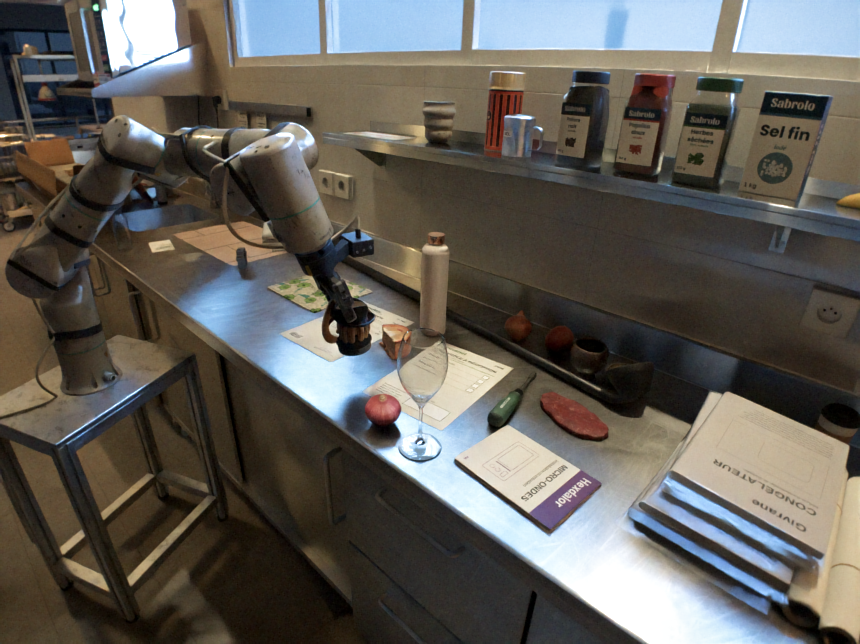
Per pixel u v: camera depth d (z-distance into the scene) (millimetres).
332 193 1849
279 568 1649
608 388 1102
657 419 1003
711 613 620
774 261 958
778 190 819
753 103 901
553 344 1204
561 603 667
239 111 2135
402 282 1637
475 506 779
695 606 629
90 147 5258
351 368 1140
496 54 1257
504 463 859
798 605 622
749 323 1025
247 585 1585
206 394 1695
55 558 1466
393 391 1061
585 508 782
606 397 1035
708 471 710
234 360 1213
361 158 1704
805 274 928
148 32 2057
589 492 802
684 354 1124
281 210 830
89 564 1612
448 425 964
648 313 1174
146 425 1749
